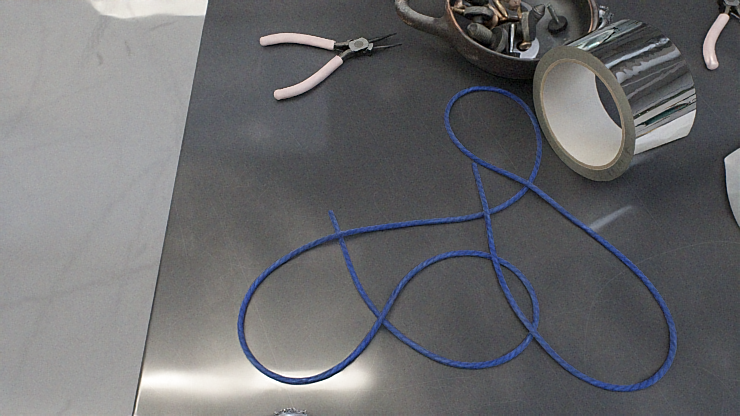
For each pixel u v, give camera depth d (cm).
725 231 40.3
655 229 40.4
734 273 38.7
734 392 34.7
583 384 35.1
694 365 35.6
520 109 46.1
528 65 43.1
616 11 51.7
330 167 43.6
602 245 39.9
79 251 126.1
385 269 39.2
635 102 34.5
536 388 35.1
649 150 36.7
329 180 43.0
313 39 49.4
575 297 38.0
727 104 46.0
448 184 42.6
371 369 35.8
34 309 119.4
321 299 38.2
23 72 153.5
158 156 138.7
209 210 41.8
